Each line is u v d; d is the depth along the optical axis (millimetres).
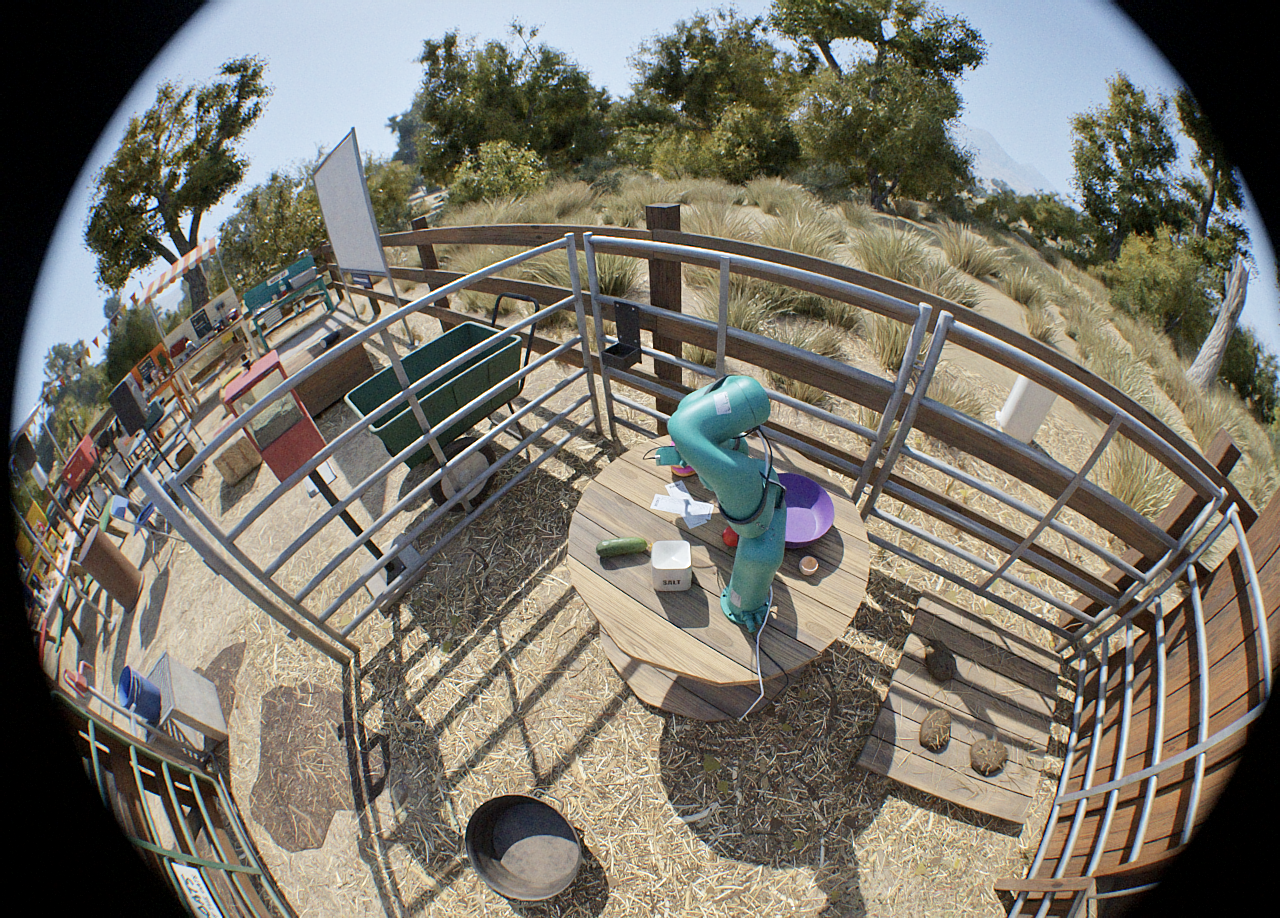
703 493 1259
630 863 902
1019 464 1102
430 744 1171
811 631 917
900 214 9999
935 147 7105
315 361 941
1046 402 1917
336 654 1298
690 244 1456
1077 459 2108
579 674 1429
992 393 2718
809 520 1160
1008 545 1173
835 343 2996
